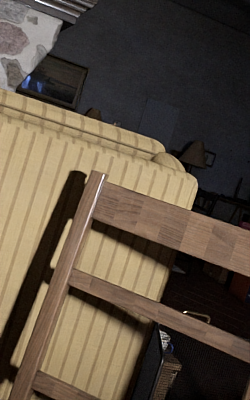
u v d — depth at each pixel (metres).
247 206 9.030
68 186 1.017
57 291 0.903
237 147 9.651
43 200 1.005
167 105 9.028
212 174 9.563
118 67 8.776
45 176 1.001
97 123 1.132
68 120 1.092
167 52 9.006
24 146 0.981
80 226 0.916
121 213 0.912
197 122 9.342
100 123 1.137
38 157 0.992
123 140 1.131
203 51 9.207
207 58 9.247
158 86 9.034
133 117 8.966
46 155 0.996
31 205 0.999
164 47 8.979
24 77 2.476
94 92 8.704
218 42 9.273
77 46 8.523
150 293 1.099
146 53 8.894
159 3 8.854
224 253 0.846
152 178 1.068
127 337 1.096
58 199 1.014
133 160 1.060
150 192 1.071
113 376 1.097
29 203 0.998
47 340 0.899
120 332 1.089
